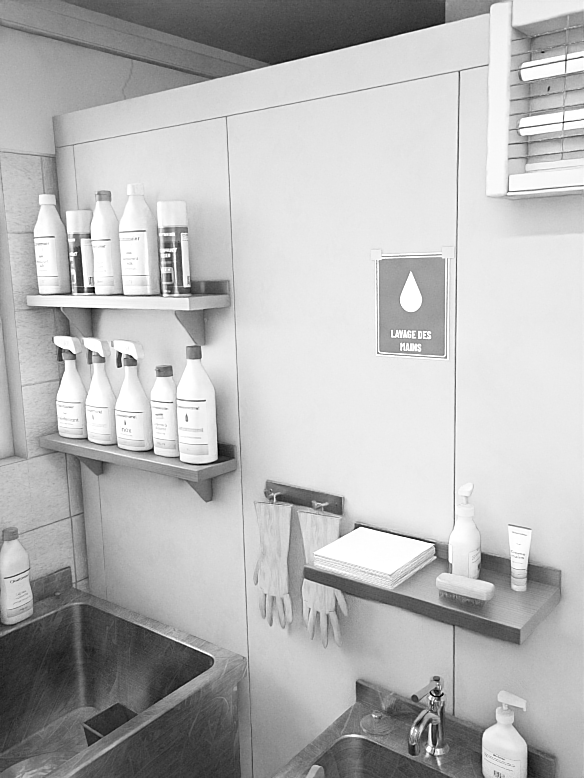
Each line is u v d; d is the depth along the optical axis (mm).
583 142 1144
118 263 1770
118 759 1452
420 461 1429
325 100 1442
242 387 1689
